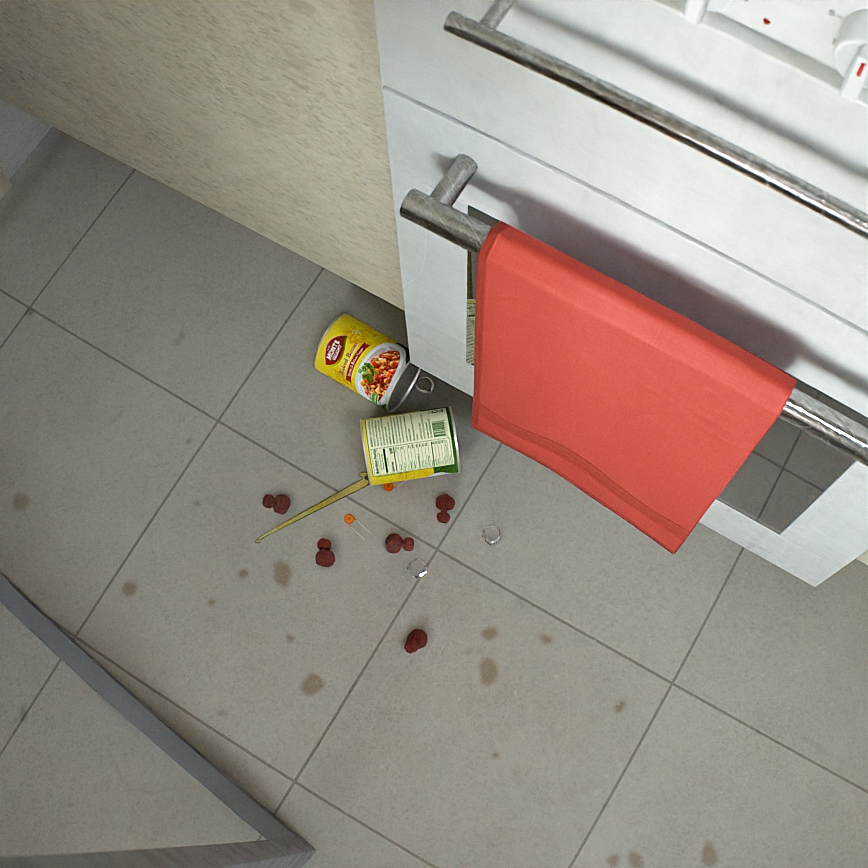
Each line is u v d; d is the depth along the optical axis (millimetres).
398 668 1232
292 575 1268
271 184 1100
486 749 1201
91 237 1415
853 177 582
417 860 1163
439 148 803
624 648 1233
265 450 1316
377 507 1292
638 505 995
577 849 1163
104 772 1198
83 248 1410
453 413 1327
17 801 1187
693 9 502
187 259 1401
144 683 1230
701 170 655
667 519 979
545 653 1234
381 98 845
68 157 1457
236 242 1407
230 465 1311
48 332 1373
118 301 1384
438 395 1334
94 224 1421
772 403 722
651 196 709
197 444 1320
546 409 939
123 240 1412
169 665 1236
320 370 1306
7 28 1104
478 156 783
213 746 1206
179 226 1417
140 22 940
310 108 919
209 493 1301
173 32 926
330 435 1321
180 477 1308
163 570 1272
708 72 576
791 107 563
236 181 1141
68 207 1431
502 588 1258
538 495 1292
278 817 1181
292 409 1332
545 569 1264
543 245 761
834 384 780
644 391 805
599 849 1163
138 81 1052
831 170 587
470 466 1305
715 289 763
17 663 1239
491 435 1076
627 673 1224
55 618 1255
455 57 692
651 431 854
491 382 949
